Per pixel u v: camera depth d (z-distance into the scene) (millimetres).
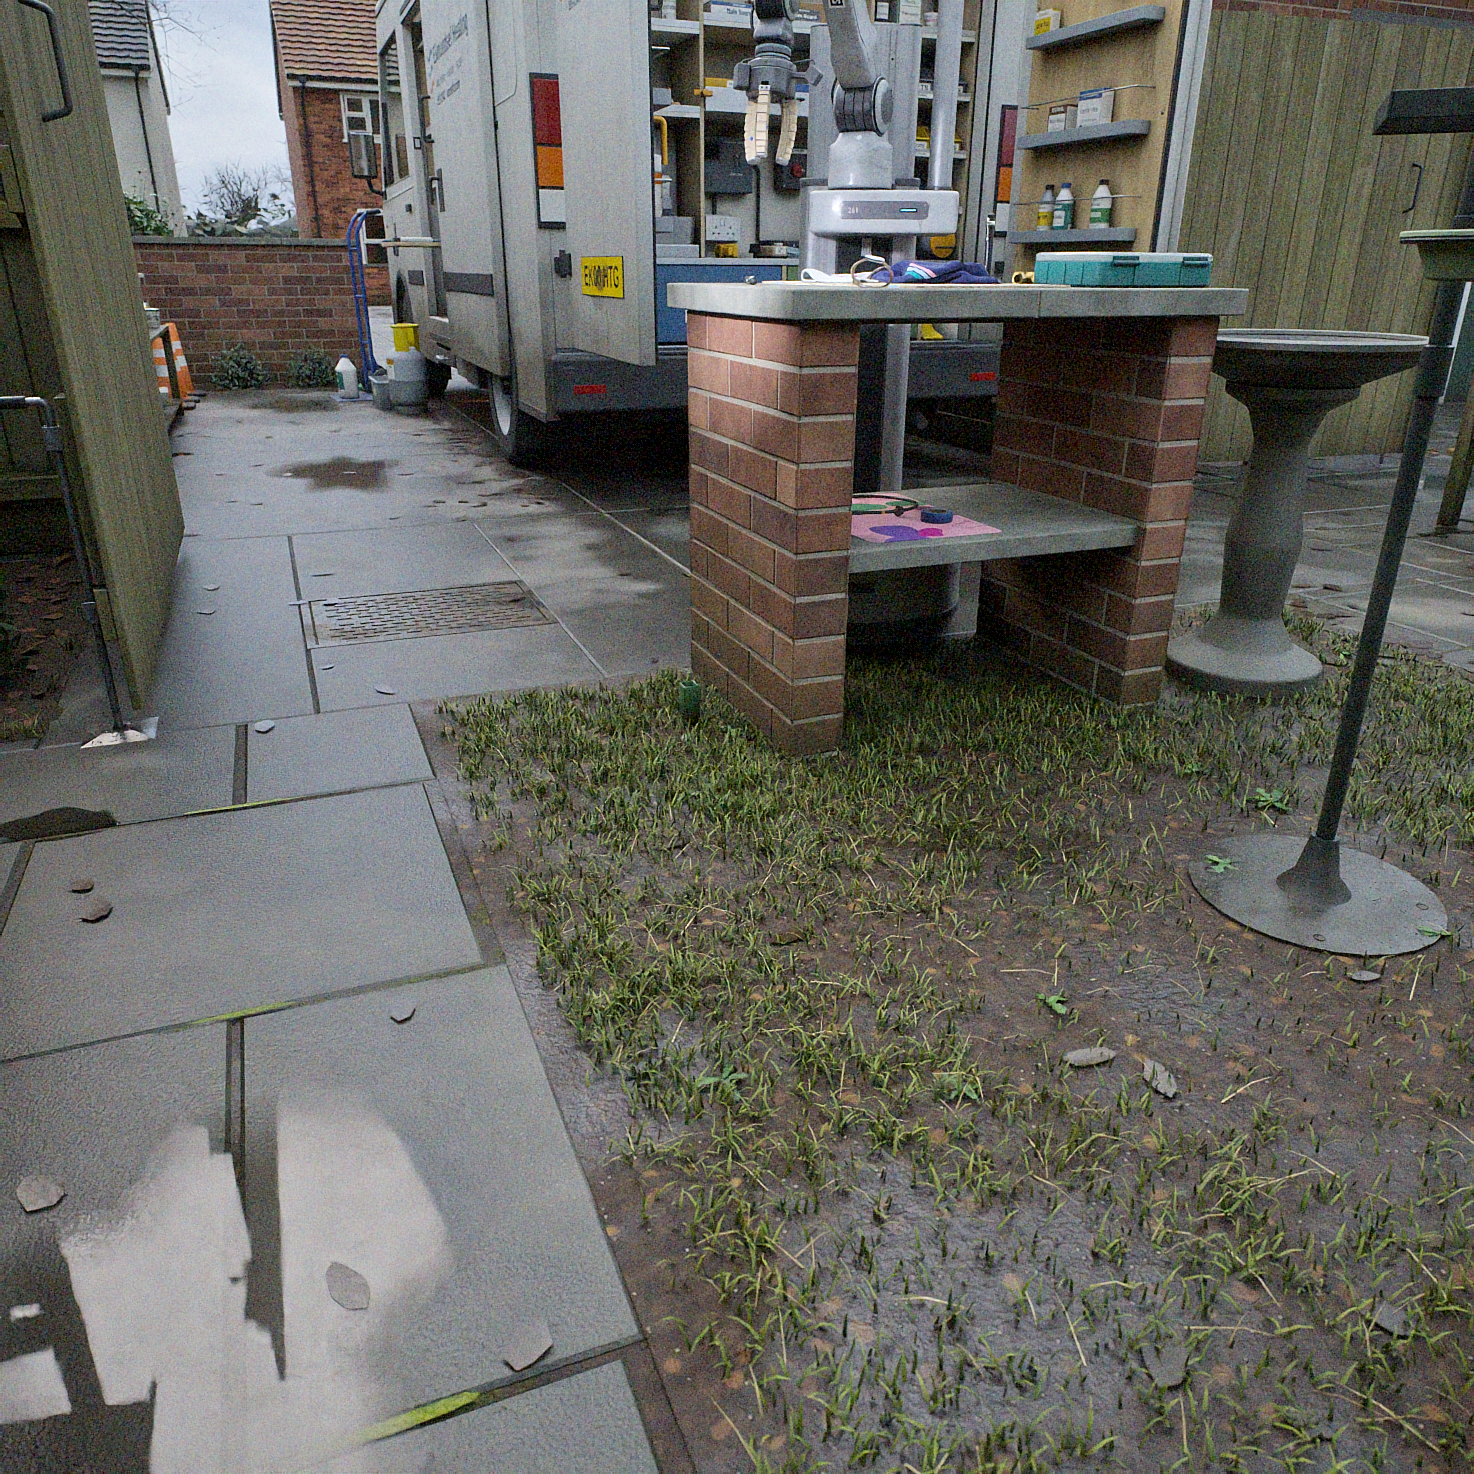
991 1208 1079
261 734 2152
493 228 4355
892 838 1756
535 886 1596
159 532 2810
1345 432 5035
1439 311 1325
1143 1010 1369
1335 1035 1327
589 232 3555
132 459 2494
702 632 2385
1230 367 2170
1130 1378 911
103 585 2020
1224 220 4481
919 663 2539
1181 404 2085
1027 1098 1214
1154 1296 988
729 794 1922
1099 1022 1347
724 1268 1013
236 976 1423
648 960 1461
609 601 3020
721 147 4369
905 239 2584
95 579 2011
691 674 2486
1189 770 2007
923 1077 1253
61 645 2604
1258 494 2321
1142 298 1932
